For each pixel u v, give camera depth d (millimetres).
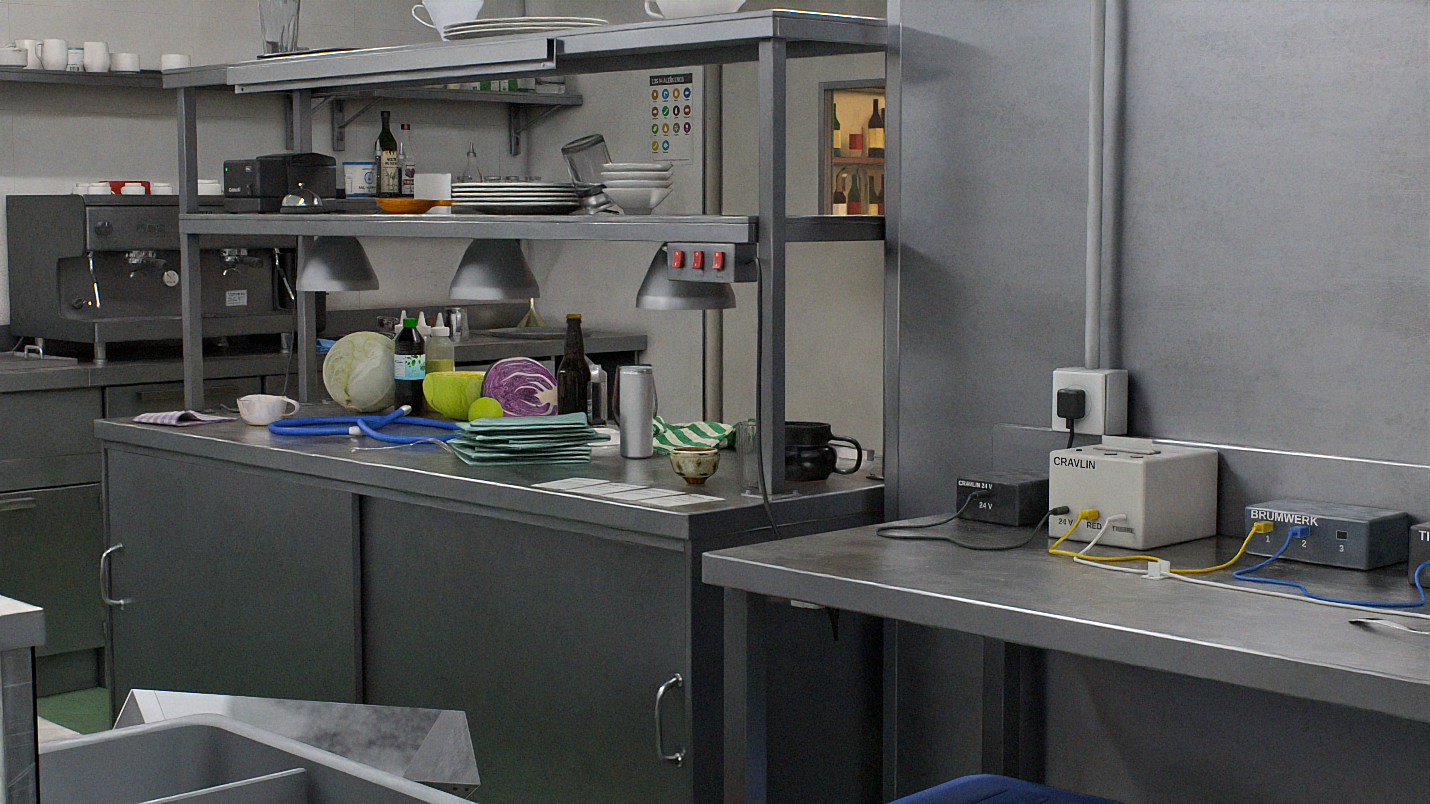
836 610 3036
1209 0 2677
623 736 3095
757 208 6569
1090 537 2628
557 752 3215
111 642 4232
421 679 3473
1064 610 2196
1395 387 2523
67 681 5624
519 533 3248
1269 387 2651
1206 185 2699
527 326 7180
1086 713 2900
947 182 3019
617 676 3096
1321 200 2579
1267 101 2625
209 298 6102
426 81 4139
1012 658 2931
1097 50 2763
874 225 3209
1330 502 2570
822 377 6411
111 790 1314
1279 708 2672
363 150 6841
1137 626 2112
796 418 6506
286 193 4196
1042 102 2883
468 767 2834
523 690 3268
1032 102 2896
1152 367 2780
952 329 3031
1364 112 2528
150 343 6321
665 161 6788
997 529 2745
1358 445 2565
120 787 1318
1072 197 2857
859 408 6305
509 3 7221
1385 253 2521
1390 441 2533
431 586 3433
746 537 2988
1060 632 2168
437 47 3507
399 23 6906
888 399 3131
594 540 3114
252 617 3818
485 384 3993
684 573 2970
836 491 3113
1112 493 2598
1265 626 2111
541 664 3230
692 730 2938
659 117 6795
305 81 3843
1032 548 2593
